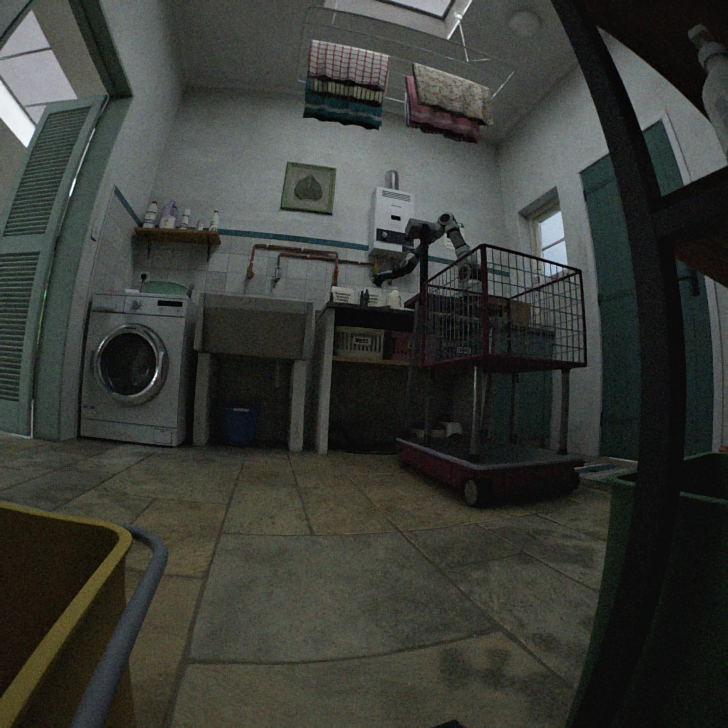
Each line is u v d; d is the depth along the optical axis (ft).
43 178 4.782
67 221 4.932
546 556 2.248
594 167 6.697
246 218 8.460
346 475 5.115
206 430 6.548
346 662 1.221
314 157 9.051
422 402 9.155
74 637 0.325
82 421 5.351
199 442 6.365
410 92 5.476
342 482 4.652
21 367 4.470
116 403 5.556
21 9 1.745
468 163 10.334
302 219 8.817
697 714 0.341
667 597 0.567
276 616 1.543
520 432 7.775
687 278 4.526
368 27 6.728
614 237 6.341
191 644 1.197
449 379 9.401
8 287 4.533
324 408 6.792
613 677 0.501
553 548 2.376
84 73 6.916
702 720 0.319
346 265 8.970
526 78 7.717
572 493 3.927
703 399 4.305
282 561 2.208
